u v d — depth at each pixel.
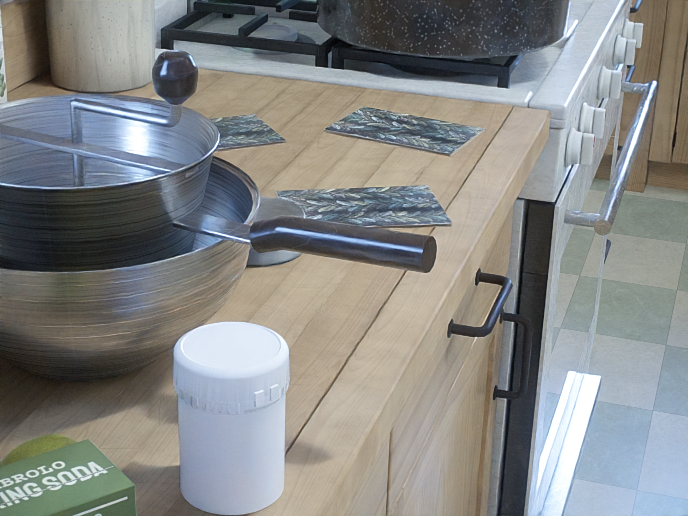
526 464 1.799
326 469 0.868
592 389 2.354
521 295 1.705
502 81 1.664
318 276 1.137
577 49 1.811
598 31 1.903
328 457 0.881
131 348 0.907
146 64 1.611
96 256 0.894
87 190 0.862
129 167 1.044
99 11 1.547
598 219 1.678
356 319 1.065
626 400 2.772
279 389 0.796
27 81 1.621
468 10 1.604
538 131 1.509
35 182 1.034
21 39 1.591
